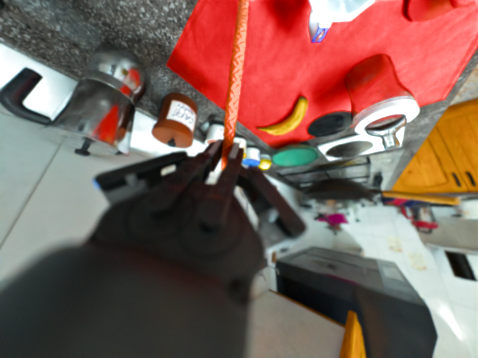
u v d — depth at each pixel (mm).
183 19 203
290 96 315
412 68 240
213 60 254
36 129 235
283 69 259
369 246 1636
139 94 275
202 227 60
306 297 589
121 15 205
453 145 1154
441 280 1264
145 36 227
